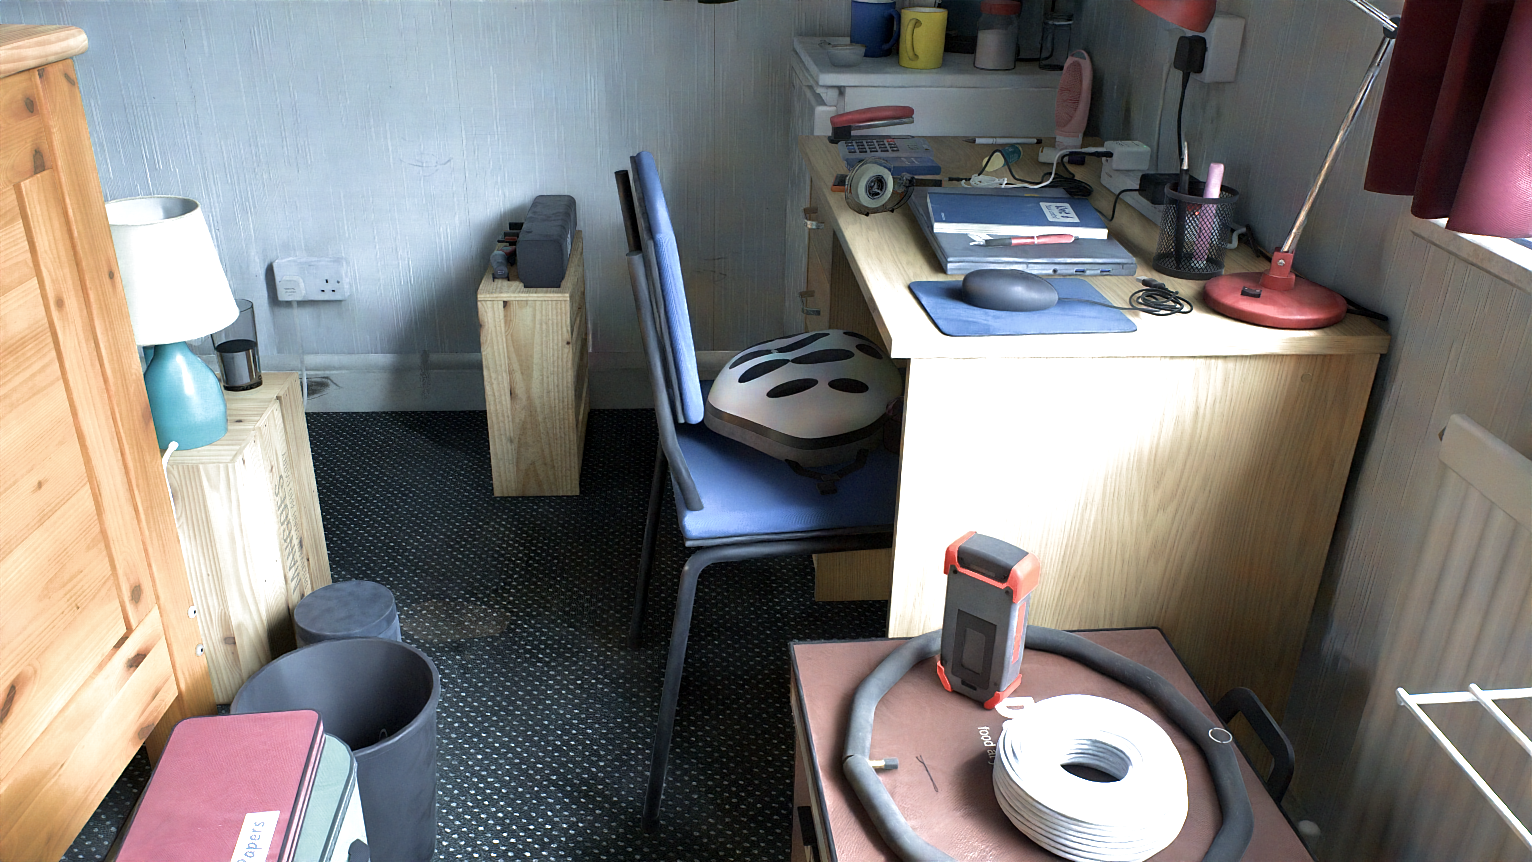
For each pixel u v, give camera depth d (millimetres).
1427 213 1026
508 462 2401
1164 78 1751
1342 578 1404
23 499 1235
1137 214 1670
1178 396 1286
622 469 2551
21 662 1239
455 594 2116
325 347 2725
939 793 1130
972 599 1205
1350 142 1376
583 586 2147
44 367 1266
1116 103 2091
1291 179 1507
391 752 1396
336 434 2672
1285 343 1261
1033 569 1175
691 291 2729
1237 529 1367
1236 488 1343
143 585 1462
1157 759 1091
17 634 1231
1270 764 1528
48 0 2369
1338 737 1417
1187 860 1060
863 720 1187
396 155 2549
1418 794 1128
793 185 2465
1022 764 1085
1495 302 1138
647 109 2545
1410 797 1135
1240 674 1460
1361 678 1368
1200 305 1338
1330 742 1435
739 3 2465
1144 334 1253
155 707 1498
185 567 1552
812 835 1159
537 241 2233
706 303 2744
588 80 2510
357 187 2573
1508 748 998
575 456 2406
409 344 2736
